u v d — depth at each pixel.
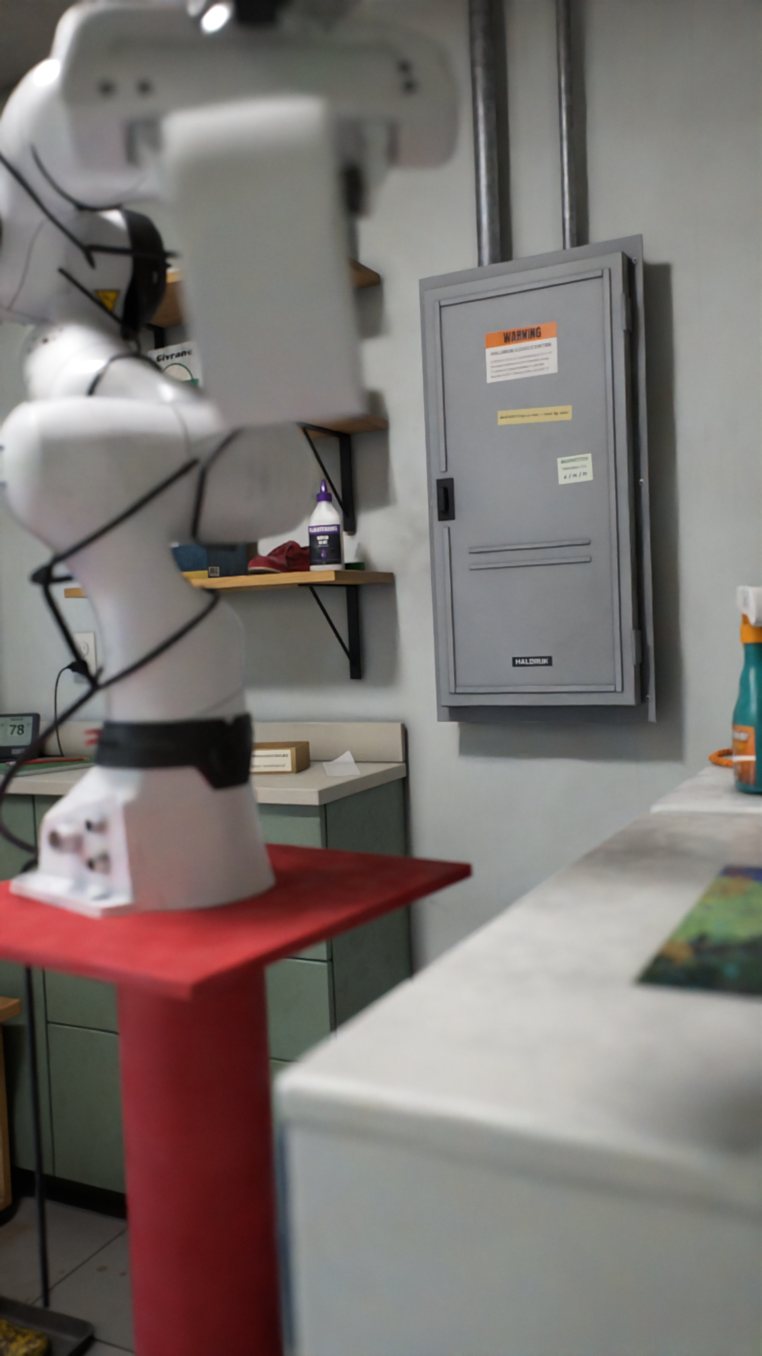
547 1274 0.447
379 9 2.128
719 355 1.888
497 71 2.031
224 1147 0.849
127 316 1.071
